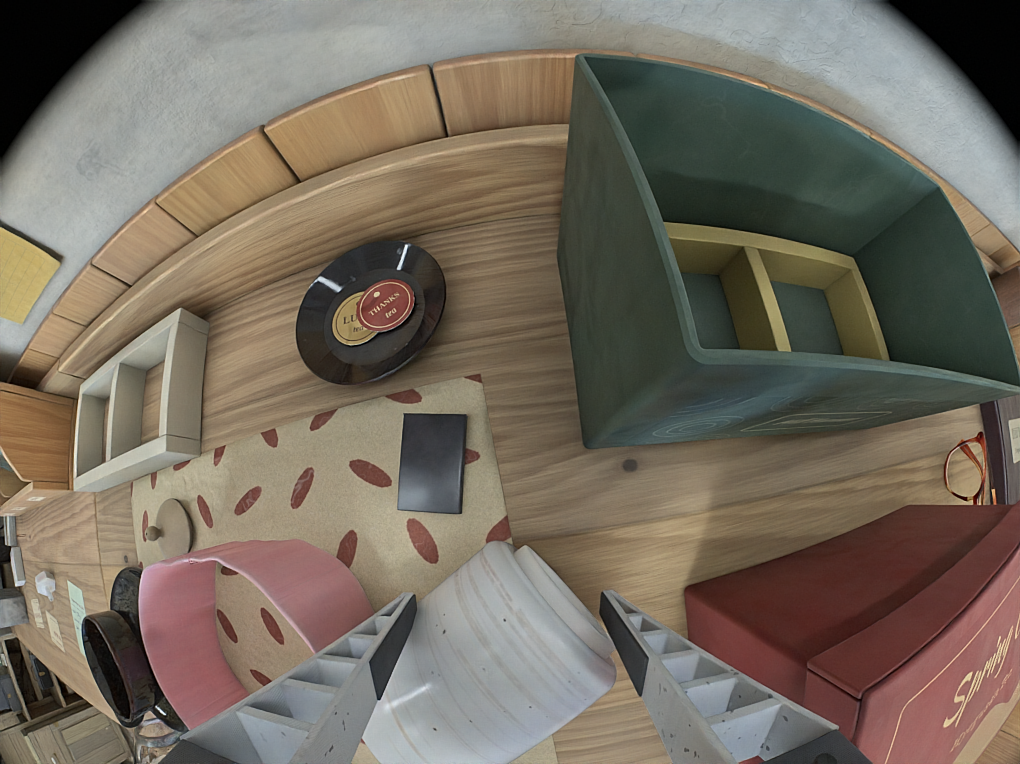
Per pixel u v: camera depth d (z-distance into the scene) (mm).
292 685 59
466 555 172
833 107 79
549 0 59
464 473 175
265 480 181
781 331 136
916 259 91
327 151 121
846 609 85
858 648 59
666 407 85
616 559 169
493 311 181
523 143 126
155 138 63
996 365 58
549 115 123
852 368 51
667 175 114
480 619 100
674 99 73
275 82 73
